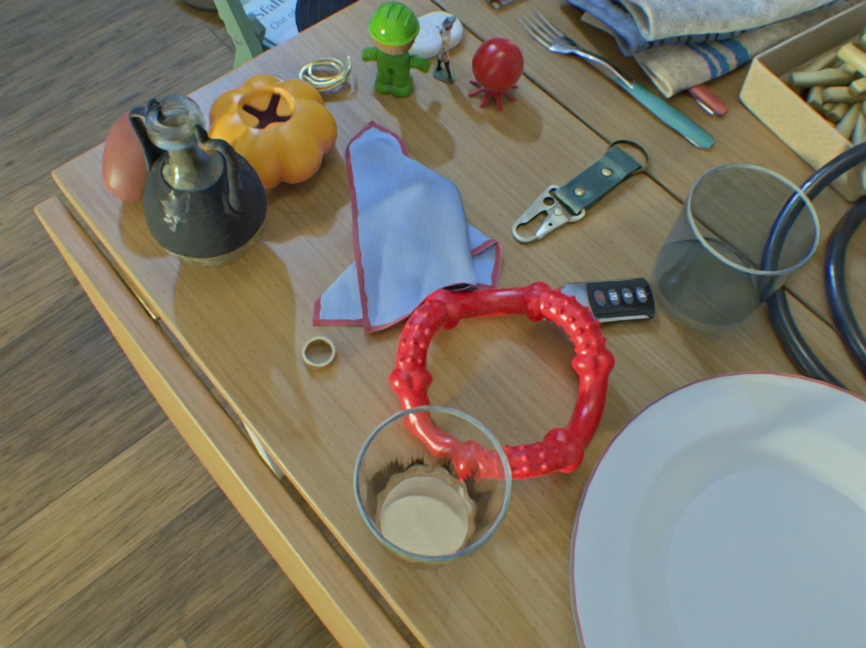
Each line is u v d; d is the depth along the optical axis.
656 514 0.436
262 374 0.490
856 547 0.436
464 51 0.635
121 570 1.126
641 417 0.454
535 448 0.432
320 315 0.510
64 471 1.194
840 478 0.453
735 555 0.432
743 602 0.419
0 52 1.623
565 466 0.441
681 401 0.462
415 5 0.660
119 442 1.220
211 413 0.503
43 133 1.518
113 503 1.173
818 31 0.609
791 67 0.631
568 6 0.667
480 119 0.599
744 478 0.454
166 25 1.676
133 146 0.506
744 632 0.412
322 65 0.613
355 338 0.504
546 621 0.424
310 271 0.527
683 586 0.423
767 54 0.587
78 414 1.240
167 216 0.460
